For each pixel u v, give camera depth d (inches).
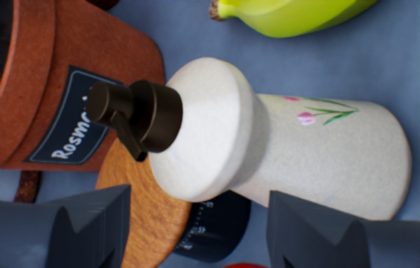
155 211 25.05
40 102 27.22
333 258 6.73
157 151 20.28
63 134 28.43
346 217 7.72
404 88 23.56
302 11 24.35
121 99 19.59
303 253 7.56
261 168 20.95
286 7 24.42
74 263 6.68
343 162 21.62
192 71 20.83
